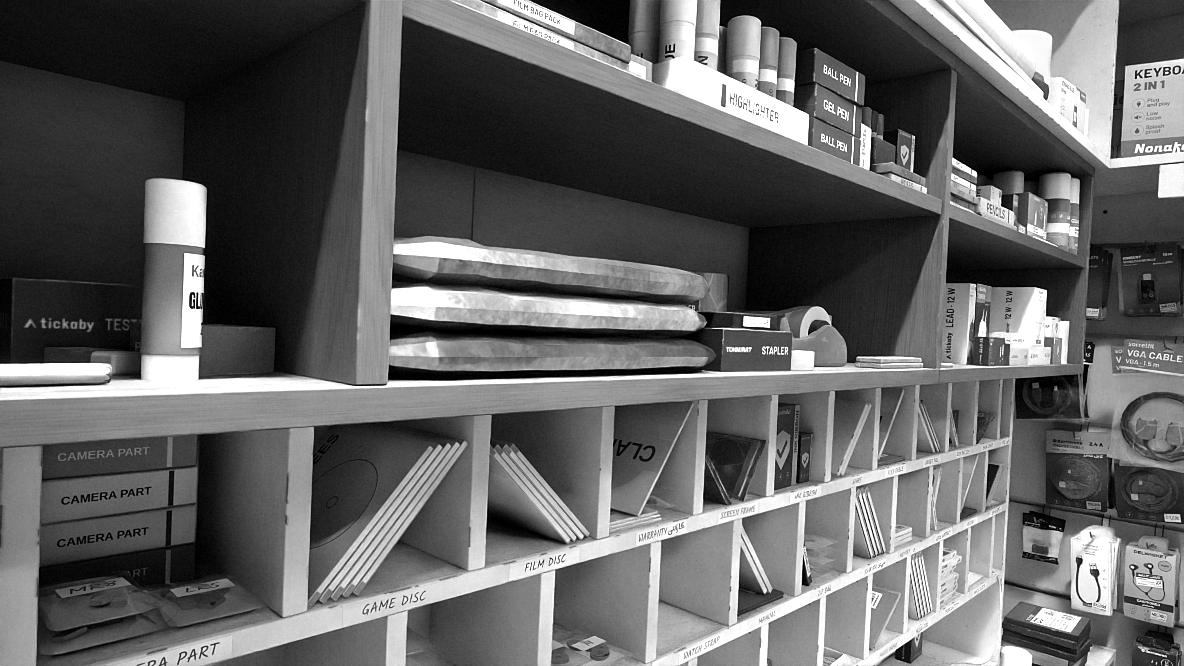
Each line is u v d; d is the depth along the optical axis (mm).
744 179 726
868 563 1036
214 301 490
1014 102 1047
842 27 774
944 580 1272
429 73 452
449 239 421
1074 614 1692
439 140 622
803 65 680
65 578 448
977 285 1097
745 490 812
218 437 526
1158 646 1538
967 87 941
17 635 356
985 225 993
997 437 1417
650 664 699
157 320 337
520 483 583
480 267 425
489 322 430
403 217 673
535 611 600
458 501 554
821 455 934
